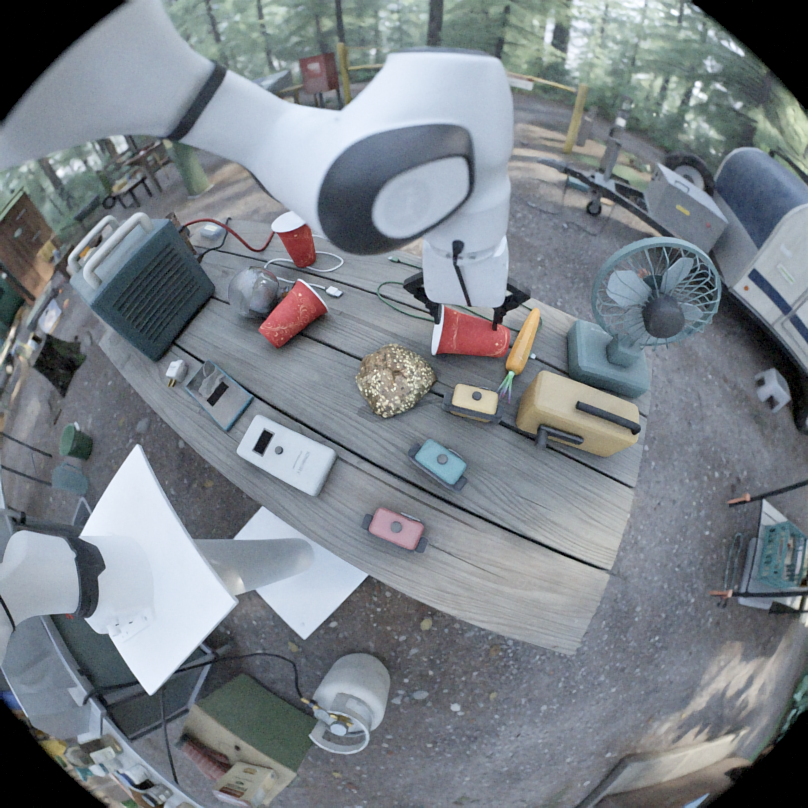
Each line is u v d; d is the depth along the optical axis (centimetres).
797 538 52.3
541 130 315.5
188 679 62.1
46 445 127.5
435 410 43.2
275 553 76.3
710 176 109.7
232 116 11.1
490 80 9.7
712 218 108.4
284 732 58.8
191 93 7.4
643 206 212.2
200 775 45.2
